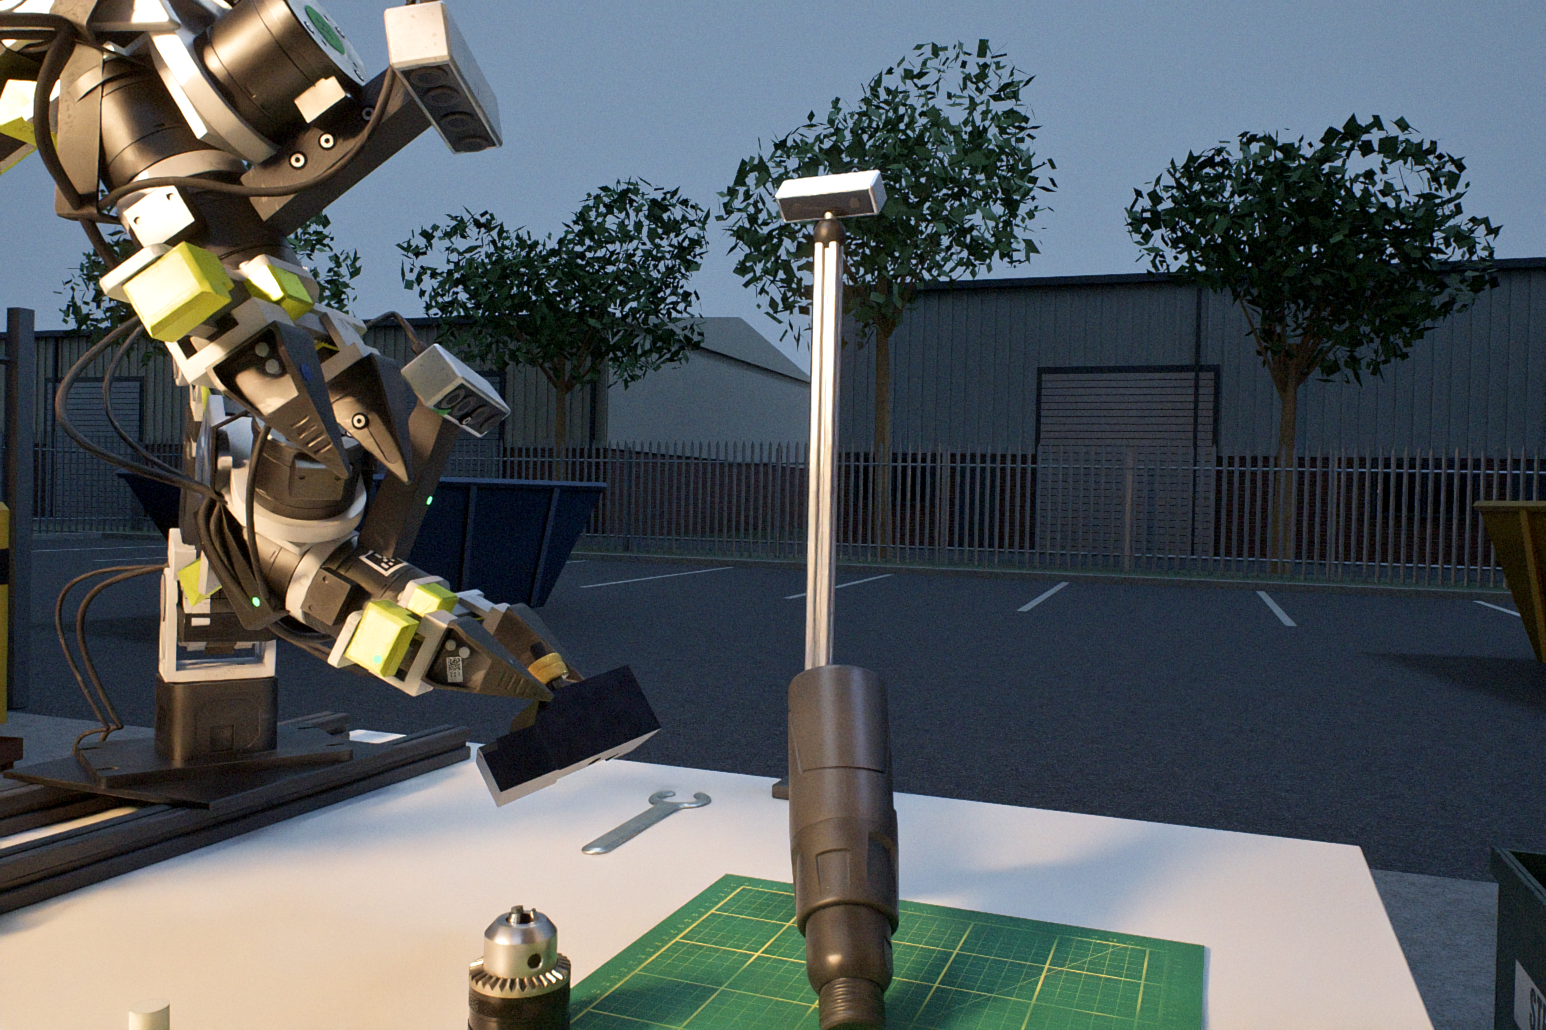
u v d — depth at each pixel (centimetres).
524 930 52.5
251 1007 57.5
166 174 48.5
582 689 62.5
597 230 2248.0
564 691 61.7
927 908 72.9
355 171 51.6
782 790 99.3
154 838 79.1
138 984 59.8
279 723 111.1
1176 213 1822.8
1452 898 332.5
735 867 80.9
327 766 92.0
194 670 90.5
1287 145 1962.9
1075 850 86.8
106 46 48.8
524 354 2312.2
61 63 46.4
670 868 80.4
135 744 94.1
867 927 55.1
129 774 84.7
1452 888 341.3
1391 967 65.9
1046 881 79.5
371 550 63.9
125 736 502.8
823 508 100.0
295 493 58.6
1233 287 1910.8
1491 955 290.2
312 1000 58.4
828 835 58.0
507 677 59.3
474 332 2255.2
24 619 562.0
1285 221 1954.0
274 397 45.7
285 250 50.3
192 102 47.8
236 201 49.5
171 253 42.5
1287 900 76.8
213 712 90.2
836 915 55.5
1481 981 274.0
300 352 46.0
